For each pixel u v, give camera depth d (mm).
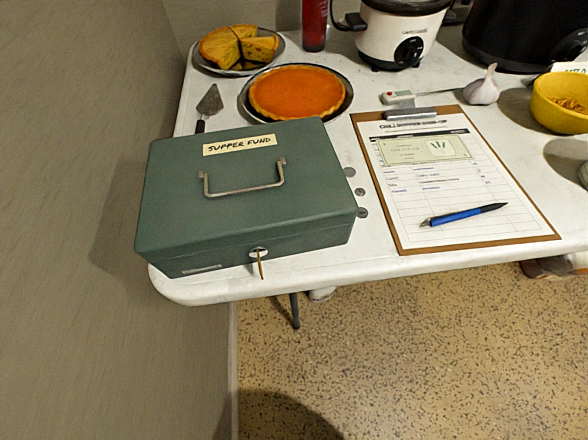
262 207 288
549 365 899
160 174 320
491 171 421
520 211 377
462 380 881
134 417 357
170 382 464
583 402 842
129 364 359
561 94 500
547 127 466
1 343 209
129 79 456
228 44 613
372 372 899
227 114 530
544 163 433
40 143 266
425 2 487
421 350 933
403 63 566
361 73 605
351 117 510
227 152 339
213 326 745
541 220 368
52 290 258
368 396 862
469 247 348
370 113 515
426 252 346
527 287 1049
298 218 279
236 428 802
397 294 1046
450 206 385
